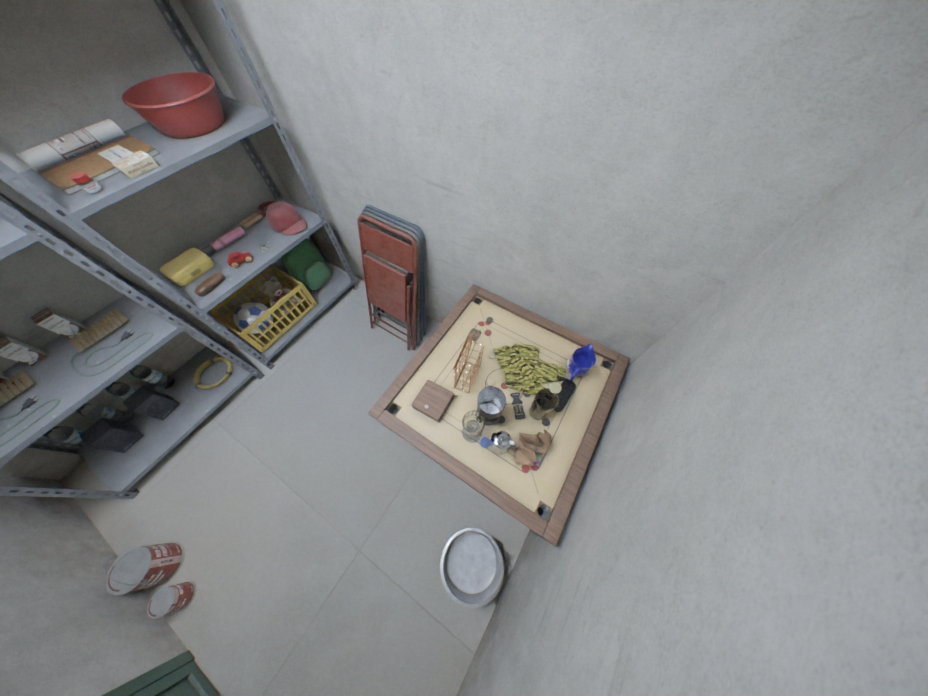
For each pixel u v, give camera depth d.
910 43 0.454
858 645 0.250
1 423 1.155
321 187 1.685
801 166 0.610
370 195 1.488
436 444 1.122
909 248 0.391
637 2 0.569
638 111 0.687
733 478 0.464
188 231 1.601
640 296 1.056
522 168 0.944
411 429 1.133
